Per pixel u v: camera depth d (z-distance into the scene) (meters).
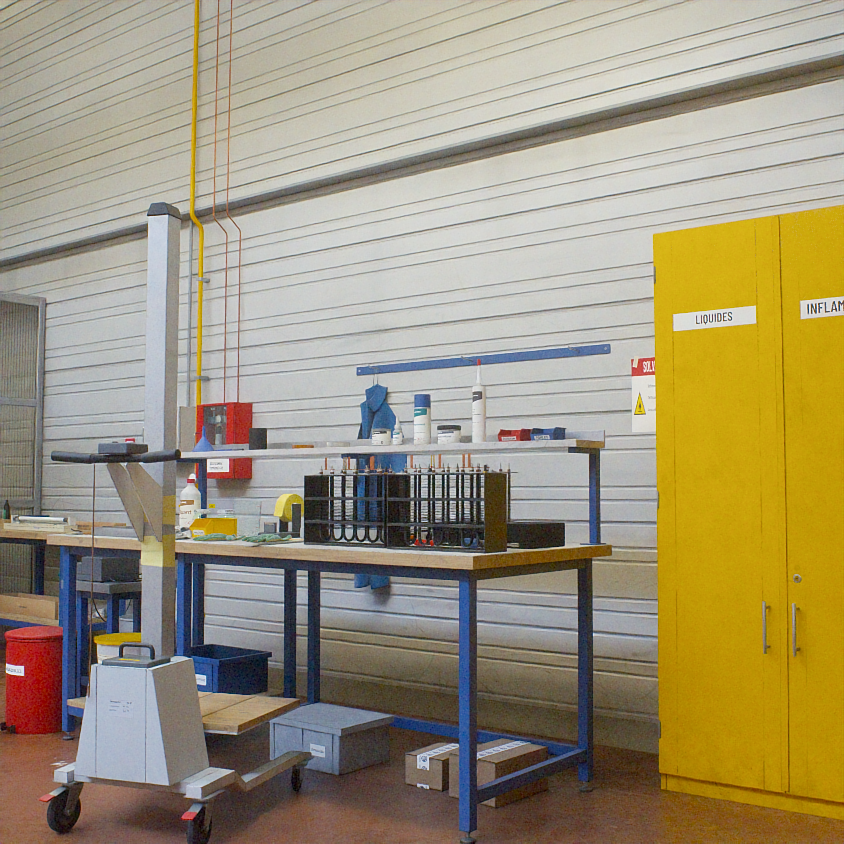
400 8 5.222
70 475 6.747
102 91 6.760
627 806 3.485
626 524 4.335
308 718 4.039
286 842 3.127
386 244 5.197
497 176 4.808
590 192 4.505
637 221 4.361
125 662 3.126
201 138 6.126
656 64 4.341
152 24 6.472
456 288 4.919
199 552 3.837
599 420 4.424
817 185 3.913
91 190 6.771
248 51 5.905
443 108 5.021
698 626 3.613
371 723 3.999
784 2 4.014
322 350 5.427
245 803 3.520
